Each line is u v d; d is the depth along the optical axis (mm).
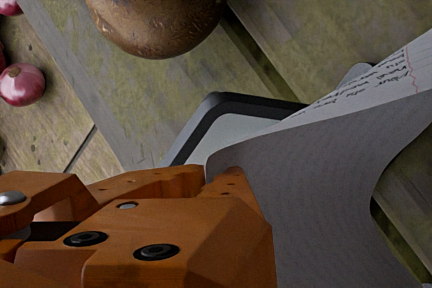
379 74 312
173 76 494
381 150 395
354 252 368
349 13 428
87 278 204
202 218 223
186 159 364
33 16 560
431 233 409
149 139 507
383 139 392
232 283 206
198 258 205
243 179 281
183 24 447
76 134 1724
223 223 221
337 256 355
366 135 382
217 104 349
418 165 411
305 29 441
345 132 370
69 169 1748
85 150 1712
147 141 508
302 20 444
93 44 530
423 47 317
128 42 454
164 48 453
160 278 200
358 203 394
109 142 526
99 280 203
